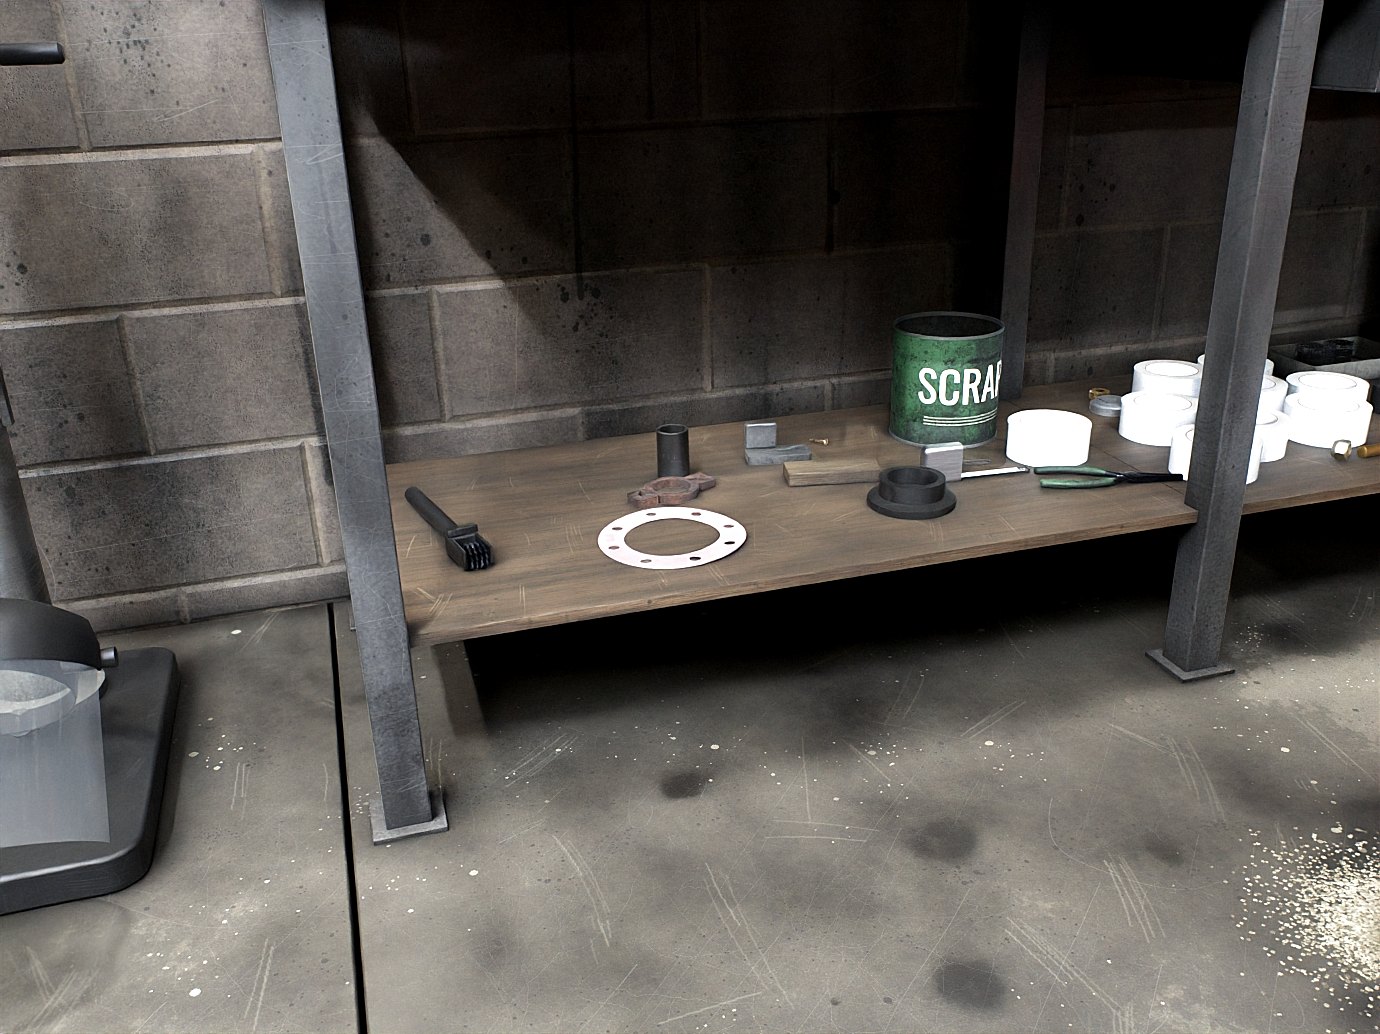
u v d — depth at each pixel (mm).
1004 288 1903
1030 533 1481
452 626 1295
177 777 1446
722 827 1332
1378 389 1849
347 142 1634
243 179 1611
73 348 1625
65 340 1619
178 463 1720
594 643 1726
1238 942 1151
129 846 1257
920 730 1499
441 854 1301
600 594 1357
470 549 1409
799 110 1798
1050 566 1921
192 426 1707
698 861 1280
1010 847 1288
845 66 1792
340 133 1064
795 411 1976
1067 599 1815
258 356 1699
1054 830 1313
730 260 1853
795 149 1816
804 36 1759
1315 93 2044
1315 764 1413
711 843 1307
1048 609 1787
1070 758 1436
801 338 1931
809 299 1911
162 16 1517
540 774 1433
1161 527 1524
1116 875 1243
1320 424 1725
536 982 1126
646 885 1247
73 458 1676
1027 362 2070
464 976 1136
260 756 1483
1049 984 1108
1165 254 2076
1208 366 1477
